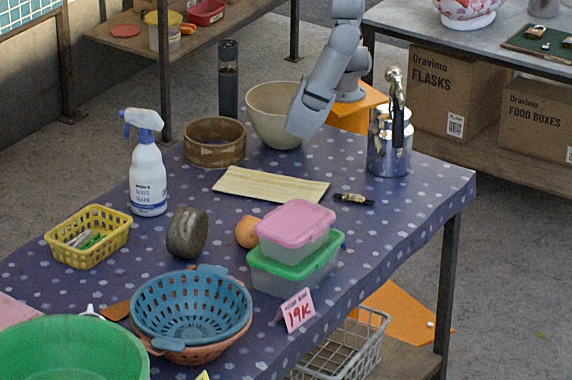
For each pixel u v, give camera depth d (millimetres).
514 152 4583
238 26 5059
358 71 3566
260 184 3155
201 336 2627
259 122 3241
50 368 2470
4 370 2422
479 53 4291
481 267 4245
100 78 5186
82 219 3030
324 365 3432
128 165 4757
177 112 5098
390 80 3136
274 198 3098
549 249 4336
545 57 4226
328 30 5743
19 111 4847
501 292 4132
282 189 3137
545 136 4500
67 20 4859
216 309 2675
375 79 5354
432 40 4366
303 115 3070
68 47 4908
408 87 4665
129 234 2981
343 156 3286
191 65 5441
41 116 4958
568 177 4445
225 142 3338
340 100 3589
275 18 5842
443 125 4642
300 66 5445
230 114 3377
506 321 4007
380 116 3148
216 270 2695
